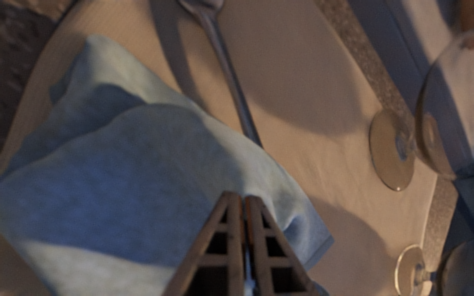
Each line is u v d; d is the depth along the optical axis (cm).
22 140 9.1
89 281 10.2
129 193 10.6
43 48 9.2
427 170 28.6
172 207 11.8
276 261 5.9
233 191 7.9
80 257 9.9
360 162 21.1
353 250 22.1
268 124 15.3
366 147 21.4
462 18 24.7
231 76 12.3
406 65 26.2
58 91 9.4
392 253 26.2
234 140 9.8
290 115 16.2
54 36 9.3
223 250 6.2
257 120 14.8
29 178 8.5
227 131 10.0
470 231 223.6
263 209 7.2
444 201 32.7
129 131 9.7
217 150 8.3
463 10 24.4
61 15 9.4
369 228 23.1
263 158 13.2
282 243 6.4
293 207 14.2
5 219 8.4
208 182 8.8
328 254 20.1
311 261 18.7
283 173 14.6
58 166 8.8
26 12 8.8
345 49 18.4
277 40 14.9
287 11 15.1
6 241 9.2
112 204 10.3
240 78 13.9
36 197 8.7
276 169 14.1
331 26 17.3
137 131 9.9
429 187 29.4
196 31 12.2
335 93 18.4
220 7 12.3
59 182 9.0
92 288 10.3
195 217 12.4
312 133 17.5
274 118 15.5
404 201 26.4
